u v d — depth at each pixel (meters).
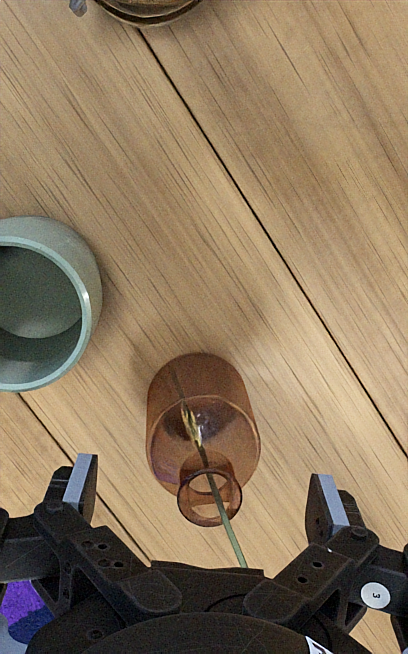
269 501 0.392
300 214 0.351
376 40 0.331
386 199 0.350
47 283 0.349
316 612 0.195
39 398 0.370
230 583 0.203
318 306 0.364
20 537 0.221
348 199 0.350
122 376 0.369
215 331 0.365
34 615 0.400
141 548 0.397
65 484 0.253
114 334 0.363
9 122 0.333
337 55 0.332
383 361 0.373
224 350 0.368
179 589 0.198
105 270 0.354
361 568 0.218
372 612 0.414
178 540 0.396
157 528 0.394
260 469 0.387
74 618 0.183
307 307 0.363
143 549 0.397
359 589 0.228
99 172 0.341
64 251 0.296
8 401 0.370
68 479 0.257
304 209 0.350
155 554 0.398
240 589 0.201
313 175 0.346
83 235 0.349
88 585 0.210
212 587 0.200
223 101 0.335
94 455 0.267
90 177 0.342
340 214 0.351
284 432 0.381
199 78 0.332
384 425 0.383
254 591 0.186
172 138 0.338
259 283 0.359
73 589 0.208
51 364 0.320
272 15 0.326
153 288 0.357
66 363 0.300
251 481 0.388
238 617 0.148
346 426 0.382
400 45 0.332
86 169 0.340
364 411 0.380
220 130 0.338
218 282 0.358
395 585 0.223
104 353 0.365
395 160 0.346
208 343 0.366
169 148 0.340
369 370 0.374
